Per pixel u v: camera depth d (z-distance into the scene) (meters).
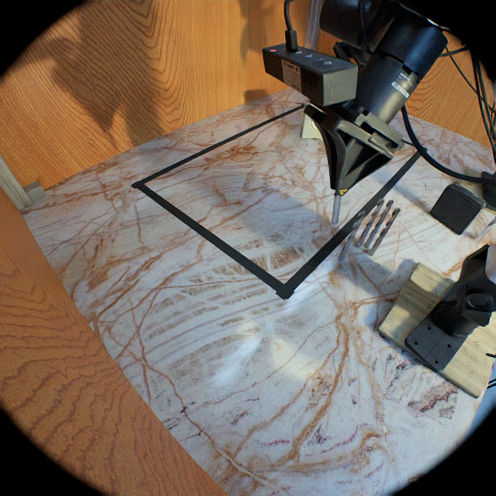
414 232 0.559
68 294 0.452
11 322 0.153
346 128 0.239
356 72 0.171
